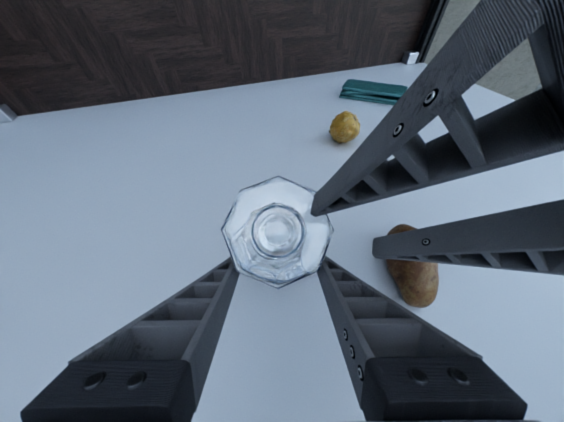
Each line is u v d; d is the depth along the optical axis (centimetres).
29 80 59.3
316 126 55.1
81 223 36.5
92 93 65.2
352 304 9.1
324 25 69.2
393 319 8.0
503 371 22.0
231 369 22.8
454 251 10.4
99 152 50.3
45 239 34.5
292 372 22.4
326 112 59.9
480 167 5.9
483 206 36.2
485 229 9.9
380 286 28.0
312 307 26.5
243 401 21.1
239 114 60.7
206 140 52.4
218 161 46.7
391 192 7.9
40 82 60.2
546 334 24.0
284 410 20.6
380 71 79.5
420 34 79.0
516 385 21.3
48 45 55.6
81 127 58.5
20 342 25.1
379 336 7.9
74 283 29.6
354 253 31.2
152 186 42.0
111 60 61.0
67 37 55.5
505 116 6.0
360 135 51.7
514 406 5.3
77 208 38.8
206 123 57.9
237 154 48.2
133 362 6.2
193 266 30.6
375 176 7.8
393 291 27.5
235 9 60.5
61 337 25.3
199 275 29.7
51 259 32.1
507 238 9.2
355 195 9.2
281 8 63.1
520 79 149.4
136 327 7.6
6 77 57.7
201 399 21.3
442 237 11.2
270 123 56.8
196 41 63.1
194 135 54.0
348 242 32.4
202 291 10.4
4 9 49.6
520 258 10.3
